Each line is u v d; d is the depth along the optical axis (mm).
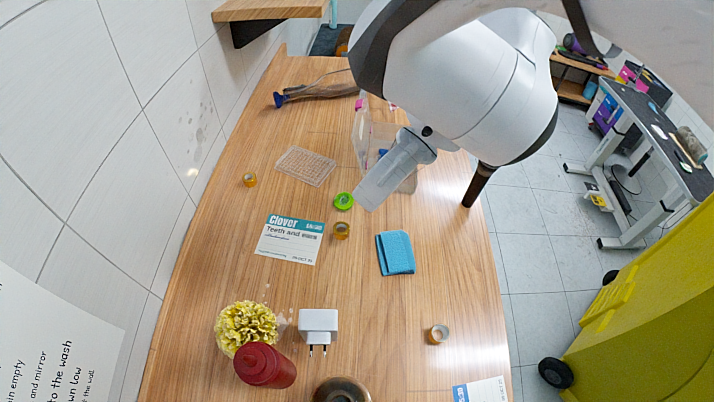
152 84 365
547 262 1537
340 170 695
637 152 2108
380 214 622
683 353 493
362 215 619
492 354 446
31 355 168
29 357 164
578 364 938
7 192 159
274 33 920
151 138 385
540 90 178
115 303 314
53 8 165
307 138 762
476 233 599
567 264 1526
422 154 370
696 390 425
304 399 402
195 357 428
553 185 1925
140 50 321
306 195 647
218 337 408
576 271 1495
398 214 624
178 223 484
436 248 576
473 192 595
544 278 1474
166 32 368
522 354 1221
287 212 618
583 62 2219
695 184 912
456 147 329
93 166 274
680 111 1526
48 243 210
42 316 192
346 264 550
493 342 459
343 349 455
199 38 469
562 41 2438
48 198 210
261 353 288
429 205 641
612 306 973
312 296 510
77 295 248
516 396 1095
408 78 185
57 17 174
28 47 152
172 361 418
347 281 530
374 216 619
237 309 438
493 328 475
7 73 138
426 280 534
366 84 209
